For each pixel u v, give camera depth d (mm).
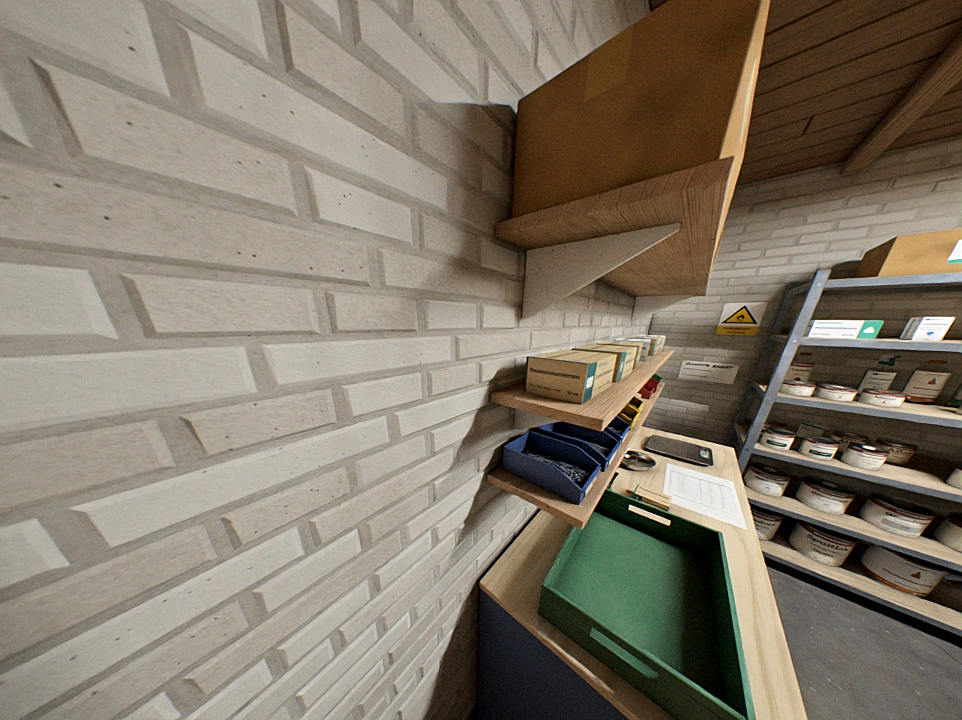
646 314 1227
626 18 536
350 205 230
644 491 853
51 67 123
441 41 258
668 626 501
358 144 223
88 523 160
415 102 255
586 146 301
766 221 1357
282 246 200
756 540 711
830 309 1293
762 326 1456
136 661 192
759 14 206
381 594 374
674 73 240
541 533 724
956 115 906
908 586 1129
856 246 1202
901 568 1134
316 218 214
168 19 143
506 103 341
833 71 755
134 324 158
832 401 1101
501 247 400
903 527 1094
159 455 177
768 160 1170
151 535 184
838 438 1247
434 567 464
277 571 256
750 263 1427
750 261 1425
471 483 492
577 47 432
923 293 1123
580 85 291
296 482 251
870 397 1059
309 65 188
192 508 195
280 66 180
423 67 250
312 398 242
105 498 164
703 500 867
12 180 121
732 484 956
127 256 150
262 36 170
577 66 289
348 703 371
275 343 213
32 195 125
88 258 141
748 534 731
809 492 1270
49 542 152
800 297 1343
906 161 1079
